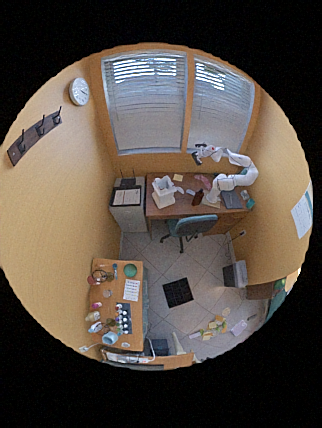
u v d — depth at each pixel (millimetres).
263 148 727
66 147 507
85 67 288
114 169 1379
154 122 946
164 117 905
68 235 557
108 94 667
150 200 1137
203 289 1208
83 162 717
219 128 925
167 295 1209
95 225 913
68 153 536
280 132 390
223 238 1600
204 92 639
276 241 628
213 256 1460
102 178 1067
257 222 957
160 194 922
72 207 615
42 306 198
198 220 838
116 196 1256
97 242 922
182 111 831
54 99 260
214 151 805
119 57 347
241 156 641
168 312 1071
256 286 854
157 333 884
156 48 234
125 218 1282
